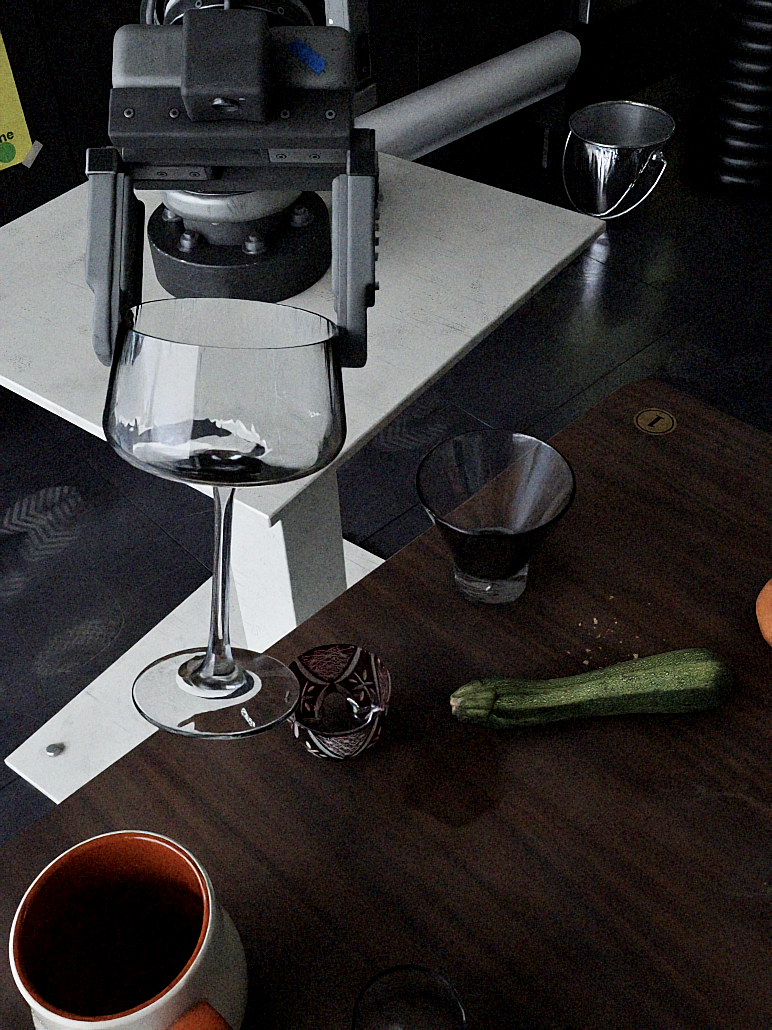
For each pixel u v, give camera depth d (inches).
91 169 16.75
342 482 76.35
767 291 91.77
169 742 26.14
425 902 23.00
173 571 70.72
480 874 23.42
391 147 88.17
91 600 69.14
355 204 16.78
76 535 73.46
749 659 27.32
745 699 26.45
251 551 50.00
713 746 25.52
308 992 21.73
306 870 23.63
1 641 66.95
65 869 18.97
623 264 95.63
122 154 17.41
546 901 22.93
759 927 22.36
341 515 73.95
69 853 18.94
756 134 98.67
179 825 24.52
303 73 16.68
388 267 40.17
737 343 86.58
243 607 54.00
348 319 16.50
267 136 16.57
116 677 63.97
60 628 67.55
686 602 28.75
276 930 22.68
